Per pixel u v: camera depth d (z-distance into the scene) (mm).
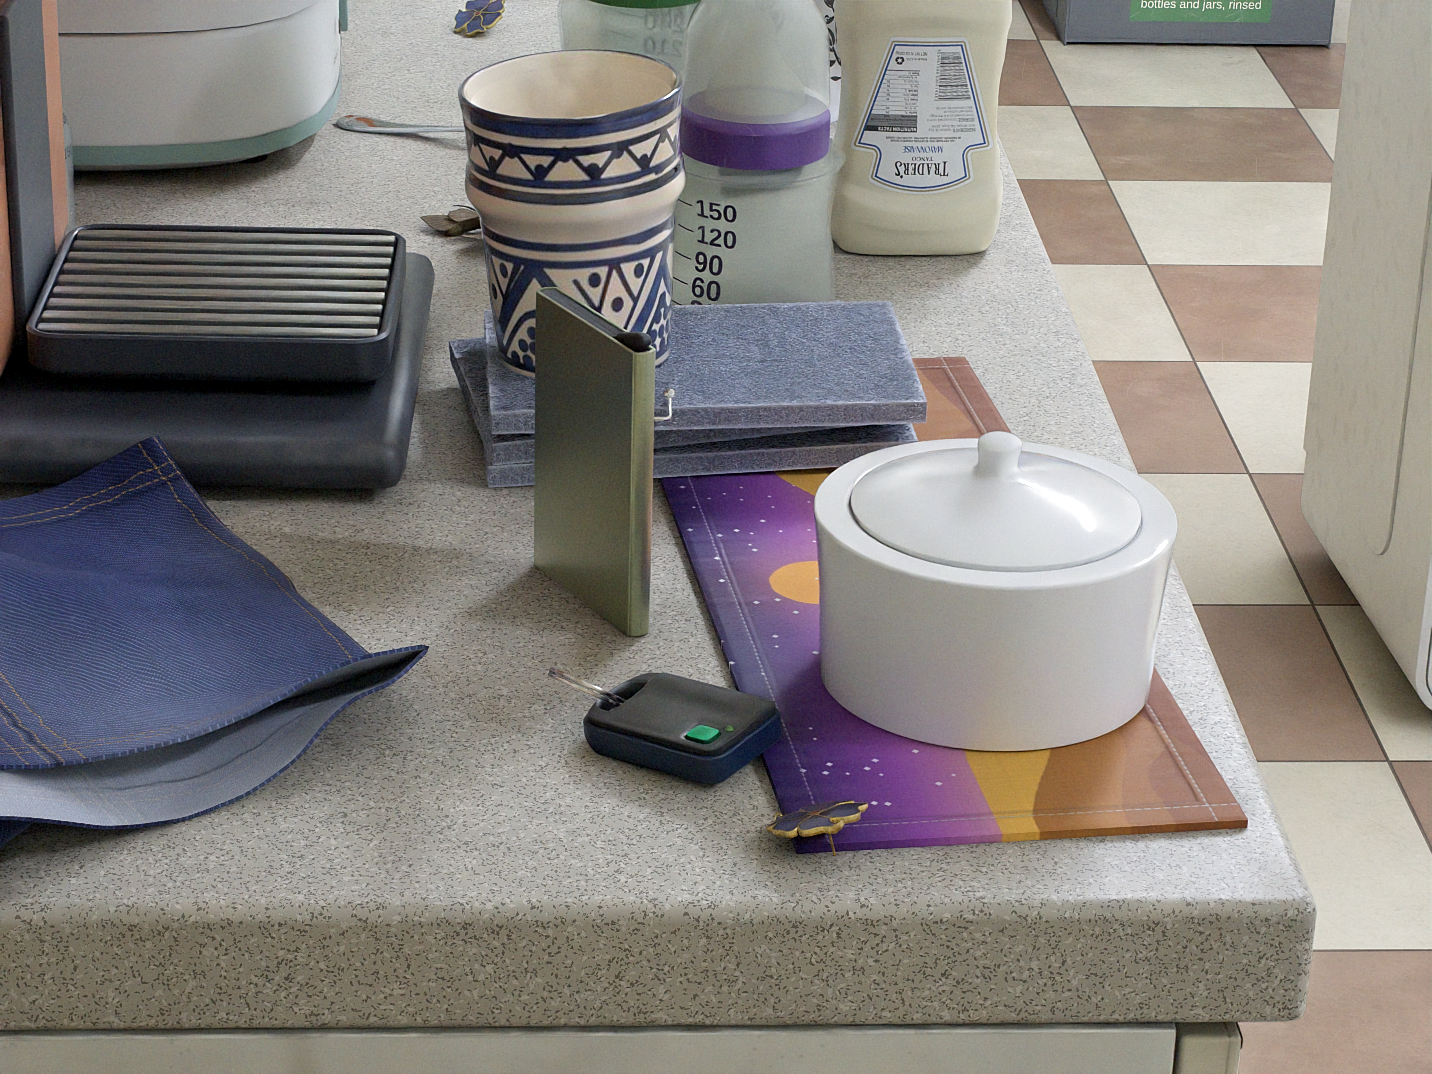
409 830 973
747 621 1094
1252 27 4857
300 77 1480
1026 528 1013
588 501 1092
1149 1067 969
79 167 1459
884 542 1017
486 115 1160
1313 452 3241
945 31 1372
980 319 1351
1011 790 998
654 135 1167
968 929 947
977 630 1000
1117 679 1024
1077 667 1011
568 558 1112
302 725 1005
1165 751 1023
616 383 1060
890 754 1016
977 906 946
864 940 946
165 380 1212
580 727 1032
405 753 1014
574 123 1150
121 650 1037
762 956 946
